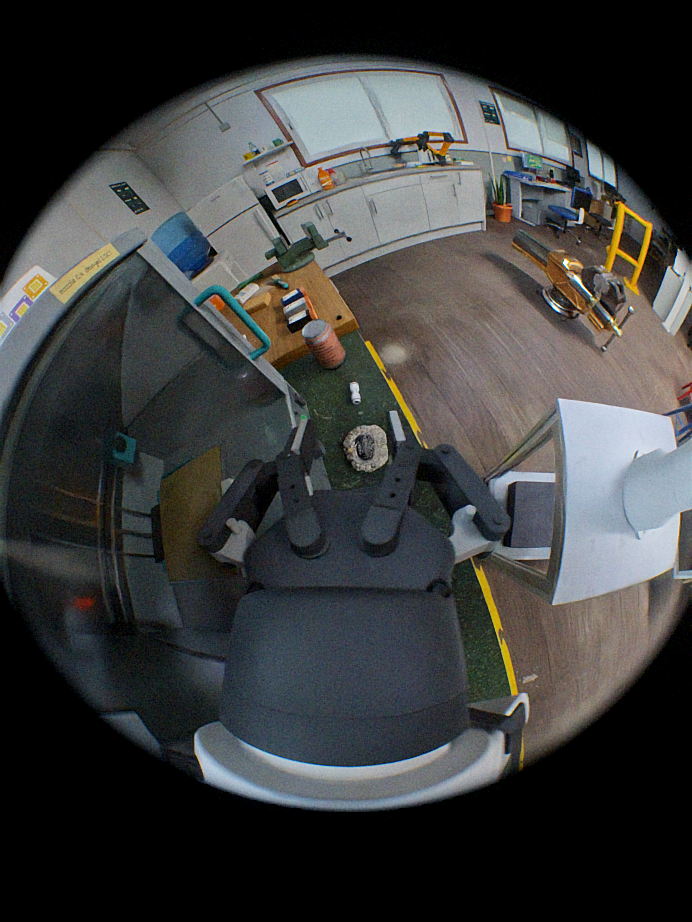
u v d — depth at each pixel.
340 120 0.748
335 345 0.471
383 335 1.547
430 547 0.075
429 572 0.067
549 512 0.648
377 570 0.071
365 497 0.099
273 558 0.077
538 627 0.602
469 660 0.224
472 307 1.405
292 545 0.081
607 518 0.221
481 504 0.085
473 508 0.084
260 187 1.303
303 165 1.196
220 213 1.104
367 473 0.415
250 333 0.694
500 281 1.419
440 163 1.040
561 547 0.253
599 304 0.738
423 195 1.382
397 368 1.407
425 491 0.370
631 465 0.219
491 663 0.206
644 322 0.736
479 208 1.496
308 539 0.075
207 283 0.971
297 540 0.075
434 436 1.178
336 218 1.509
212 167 0.875
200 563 0.266
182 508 0.316
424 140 0.832
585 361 0.971
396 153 1.135
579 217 0.897
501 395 1.126
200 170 0.842
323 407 0.500
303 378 0.553
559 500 0.303
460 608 0.275
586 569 0.208
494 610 0.744
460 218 1.632
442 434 1.168
